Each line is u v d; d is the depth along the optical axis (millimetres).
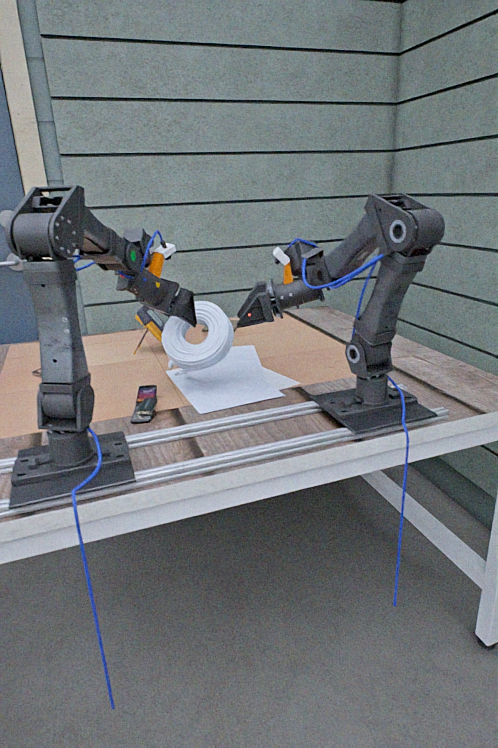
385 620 1453
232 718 1199
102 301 1835
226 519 1925
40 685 1297
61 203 738
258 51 1735
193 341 1608
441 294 1861
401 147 1962
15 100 1556
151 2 1588
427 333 1973
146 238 1080
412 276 892
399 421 958
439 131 1748
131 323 1896
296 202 1952
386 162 2020
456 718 1180
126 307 1870
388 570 1641
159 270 1103
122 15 1574
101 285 1816
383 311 924
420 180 1882
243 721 1191
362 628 1429
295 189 1934
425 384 1198
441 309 1873
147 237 1083
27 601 1569
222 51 1698
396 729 1161
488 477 1761
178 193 1800
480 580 1322
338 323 1759
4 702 1257
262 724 1183
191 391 1204
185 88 1698
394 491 1680
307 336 1617
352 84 1876
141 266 1035
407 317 2085
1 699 1265
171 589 1595
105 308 1847
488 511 1806
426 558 1687
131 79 1638
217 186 1836
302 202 1960
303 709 1214
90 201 1715
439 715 1188
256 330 1707
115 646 1401
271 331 1688
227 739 1153
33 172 1634
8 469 875
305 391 1183
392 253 857
